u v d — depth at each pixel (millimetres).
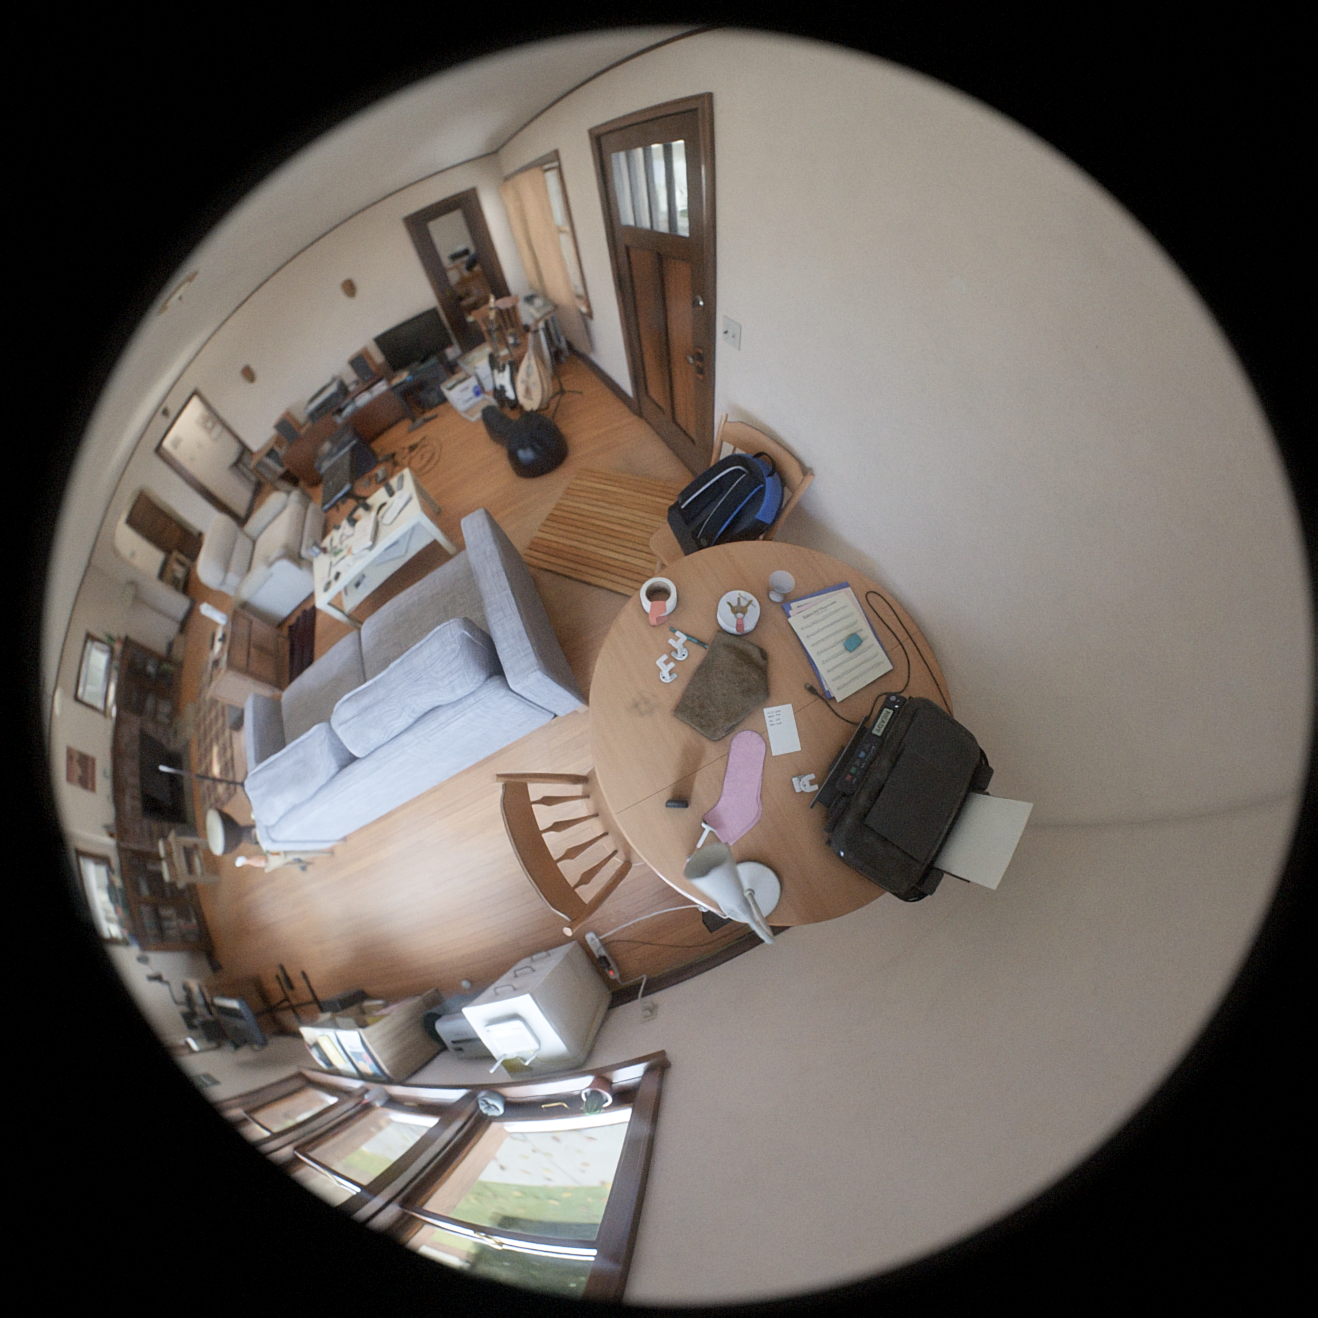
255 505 2911
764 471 1158
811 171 330
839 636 1058
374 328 2073
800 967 1005
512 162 973
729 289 909
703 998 1085
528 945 1456
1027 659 721
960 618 908
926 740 764
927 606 1022
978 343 420
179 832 1287
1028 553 601
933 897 925
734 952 1341
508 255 2182
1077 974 274
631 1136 427
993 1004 385
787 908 858
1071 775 652
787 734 1000
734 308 965
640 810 960
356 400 2292
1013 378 405
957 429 610
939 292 404
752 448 1281
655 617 1065
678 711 1022
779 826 929
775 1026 749
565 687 1418
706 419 1629
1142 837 371
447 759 1370
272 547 1796
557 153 700
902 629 1075
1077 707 596
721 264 837
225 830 1120
